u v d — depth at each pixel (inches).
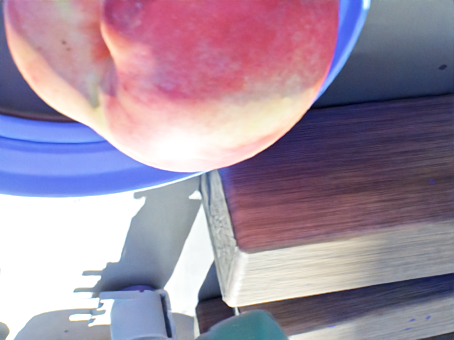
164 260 18.18
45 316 19.22
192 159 8.20
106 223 16.26
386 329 16.98
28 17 8.22
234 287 13.62
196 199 16.25
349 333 16.68
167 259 18.17
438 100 14.77
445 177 13.74
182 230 17.20
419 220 13.19
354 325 16.35
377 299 16.31
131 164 13.22
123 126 8.02
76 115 8.76
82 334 20.58
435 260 14.43
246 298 14.00
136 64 7.43
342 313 16.18
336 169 13.58
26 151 12.74
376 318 16.29
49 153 12.91
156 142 7.99
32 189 12.53
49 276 17.60
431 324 17.33
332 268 13.74
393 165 13.77
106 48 8.30
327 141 13.92
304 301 16.35
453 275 16.54
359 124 14.22
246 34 7.29
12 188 12.37
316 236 12.80
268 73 7.55
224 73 7.38
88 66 8.27
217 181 13.56
